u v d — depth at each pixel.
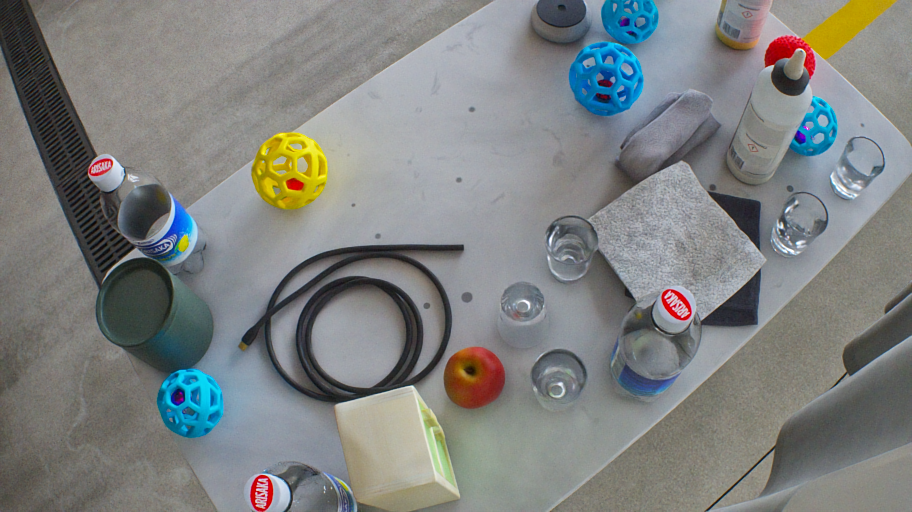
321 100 1.834
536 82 0.913
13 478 1.519
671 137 0.822
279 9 1.974
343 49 1.891
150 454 1.523
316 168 0.820
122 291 0.740
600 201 0.844
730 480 1.402
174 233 0.768
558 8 0.923
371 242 0.849
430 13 1.913
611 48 0.822
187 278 0.853
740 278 0.776
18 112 1.952
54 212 1.793
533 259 0.824
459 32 0.955
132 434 1.543
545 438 0.749
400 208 0.862
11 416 1.581
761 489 1.387
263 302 0.833
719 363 0.761
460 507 0.729
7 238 1.780
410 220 0.855
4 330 1.673
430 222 0.852
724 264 0.775
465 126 0.897
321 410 0.780
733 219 0.811
